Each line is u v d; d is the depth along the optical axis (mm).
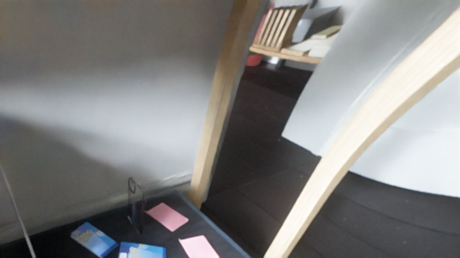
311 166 1422
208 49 747
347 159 564
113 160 853
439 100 1179
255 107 1954
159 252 782
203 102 861
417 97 509
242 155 1479
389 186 1292
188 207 935
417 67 489
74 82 647
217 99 801
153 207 922
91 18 579
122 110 754
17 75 583
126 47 646
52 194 832
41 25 549
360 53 1303
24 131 670
